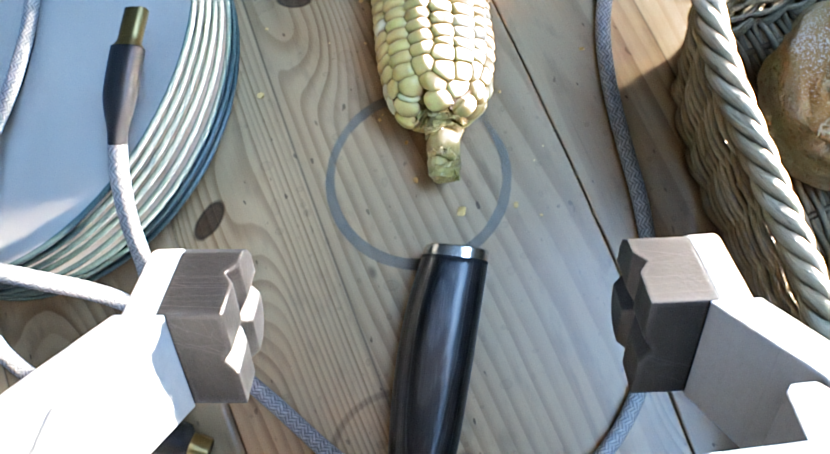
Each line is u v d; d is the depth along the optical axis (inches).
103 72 9.64
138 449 3.59
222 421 10.83
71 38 9.85
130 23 8.45
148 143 9.21
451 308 10.05
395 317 10.95
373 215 11.31
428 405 9.87
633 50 11.53
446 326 10.02
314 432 10.32
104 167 8.98
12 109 9.71
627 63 11.49
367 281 11.10
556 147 11.29
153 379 3.59
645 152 11.16
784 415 2.85
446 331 10.01
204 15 9.85
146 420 3.60
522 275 10.92
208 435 10.80
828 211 10.49
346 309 11.04
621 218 10.97
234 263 3.91
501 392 10.59
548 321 10.75
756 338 3.23
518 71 11.60
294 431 10.40
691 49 9.09
